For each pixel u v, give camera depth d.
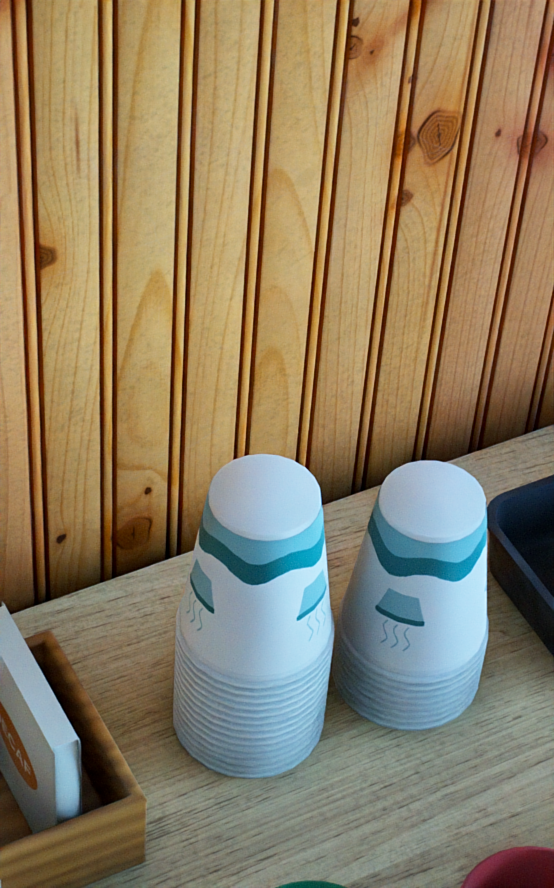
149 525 1.337
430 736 1.249
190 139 1.134
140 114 1.102
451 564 1.166
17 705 1.126
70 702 1.193
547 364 1.426
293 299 1.256
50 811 1.136
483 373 1.398
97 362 1.213
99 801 1.196
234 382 1.282
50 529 1.294
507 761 1.240
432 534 1.153
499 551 1.305
